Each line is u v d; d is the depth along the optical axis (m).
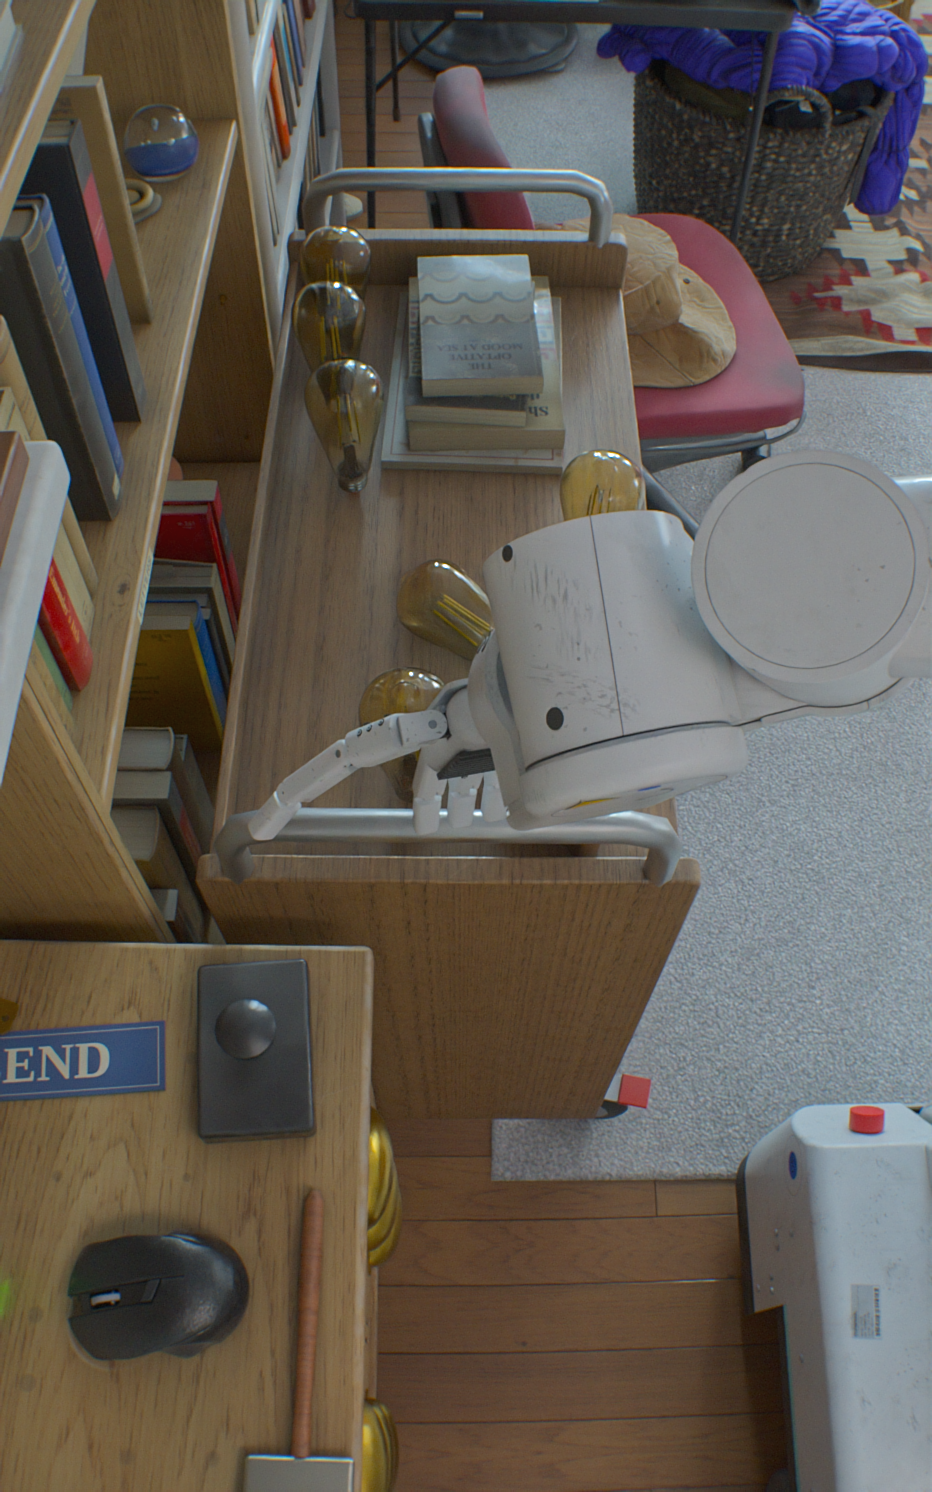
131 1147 0.696
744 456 2.110
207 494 1.181
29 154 0.555
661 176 2.268
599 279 1.167
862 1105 1.245
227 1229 0.674
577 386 1.099
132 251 0.871
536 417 1.029
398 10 1.798
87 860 0.728
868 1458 1.023
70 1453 0.608
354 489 1.012
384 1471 0.691
